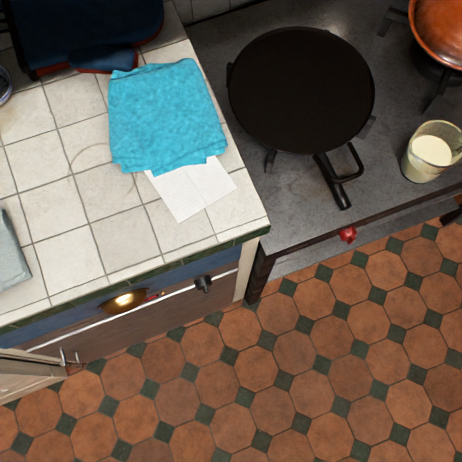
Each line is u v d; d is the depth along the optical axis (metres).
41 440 1.609
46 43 0.938
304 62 1.122
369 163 1.148
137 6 0.965
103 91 0.967
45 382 1.464
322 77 1.111
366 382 1.674
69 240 0.875
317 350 1.703
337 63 1.122
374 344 1.712
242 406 1.646
